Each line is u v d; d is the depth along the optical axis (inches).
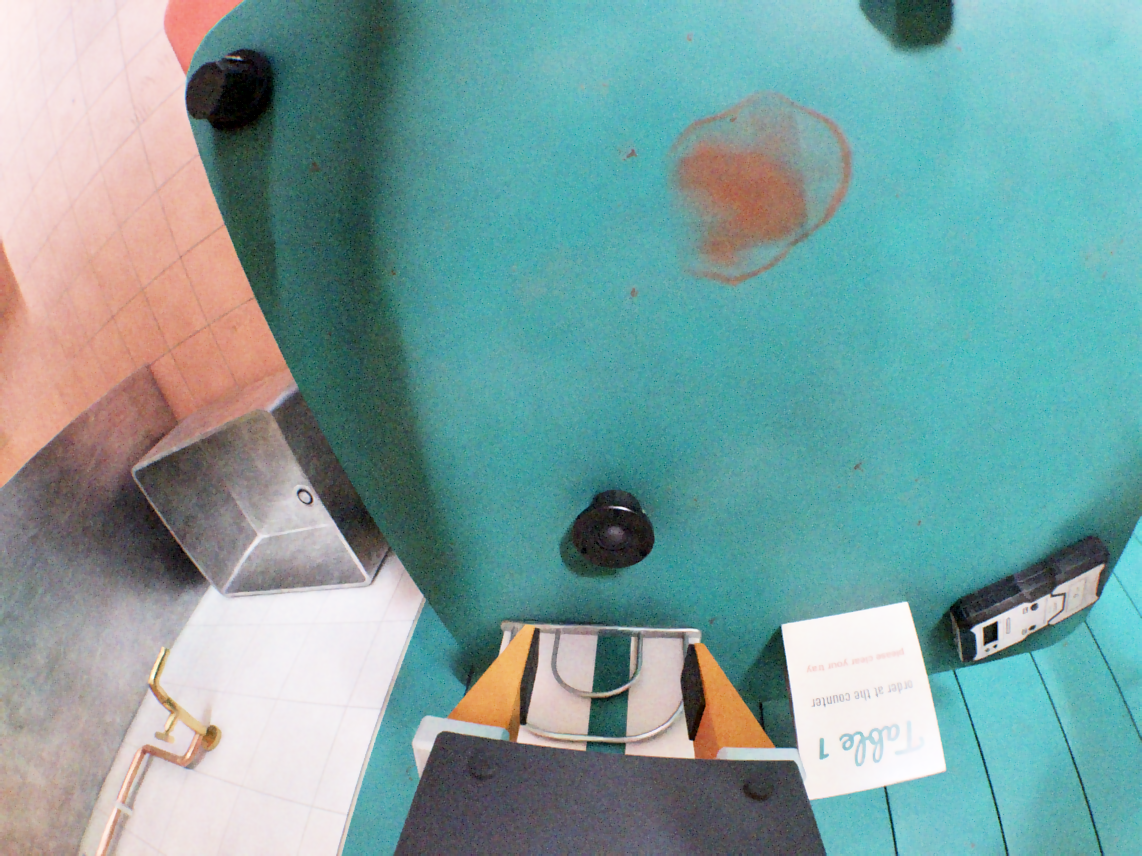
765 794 3.59
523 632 6.66
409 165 6.50
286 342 8.78
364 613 37.57
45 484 24.41
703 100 5.72
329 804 25.05
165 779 26.80
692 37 4.93
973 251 6.72
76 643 27.01
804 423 9.75
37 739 20.24
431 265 7.85
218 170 5.87
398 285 8.09
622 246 7.62
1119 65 2.78
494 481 11.23
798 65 5.06
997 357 8.07
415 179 6.69
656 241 7.52
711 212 7.04
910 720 11.46
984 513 10.86
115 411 32.55
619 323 8.62
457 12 4.54
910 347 8.31
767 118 5.81
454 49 5.04
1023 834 16.21
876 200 6.50
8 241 19.99
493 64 5.31
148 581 37.11
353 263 7.72
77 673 26.53
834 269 7.52
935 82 4.70
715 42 4.96
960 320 7.72
